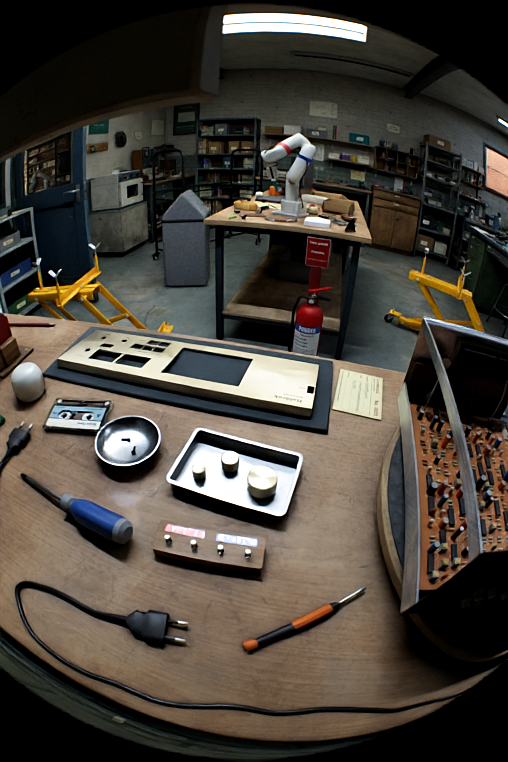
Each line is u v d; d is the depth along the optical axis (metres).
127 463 0.392
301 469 0.408
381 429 0.463
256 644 0.231
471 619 0.195
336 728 0.142
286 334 2.347
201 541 0.312
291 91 3.619
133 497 0.365
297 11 0.070
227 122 4.170
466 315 2.876
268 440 0.445
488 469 0.307
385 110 3.426
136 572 0.292
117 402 0.491
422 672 0.184
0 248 2.030
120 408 0.481
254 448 0.419
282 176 4.204
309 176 2.605
